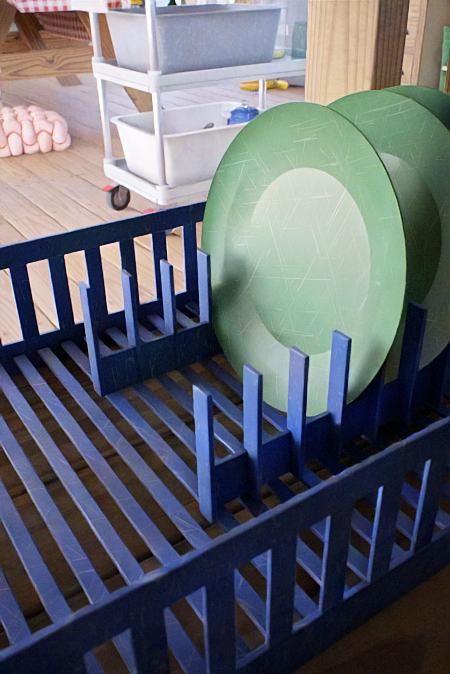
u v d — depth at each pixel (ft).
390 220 1.138
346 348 1.184
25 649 0.640
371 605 1.047
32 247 1.596
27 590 1.128
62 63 11.806
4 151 10.152
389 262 1.158
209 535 1.230
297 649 0.965
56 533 1.163
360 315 1.273
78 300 5.825
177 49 6.347
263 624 0.997
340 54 1.875
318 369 1.372
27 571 1.094
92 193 8.544
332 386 1.255
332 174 1.287
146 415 1.560
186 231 1.837
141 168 7.284
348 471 0.852
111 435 1.403
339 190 1.279
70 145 10.841
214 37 6.504
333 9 1.847
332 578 0.939
